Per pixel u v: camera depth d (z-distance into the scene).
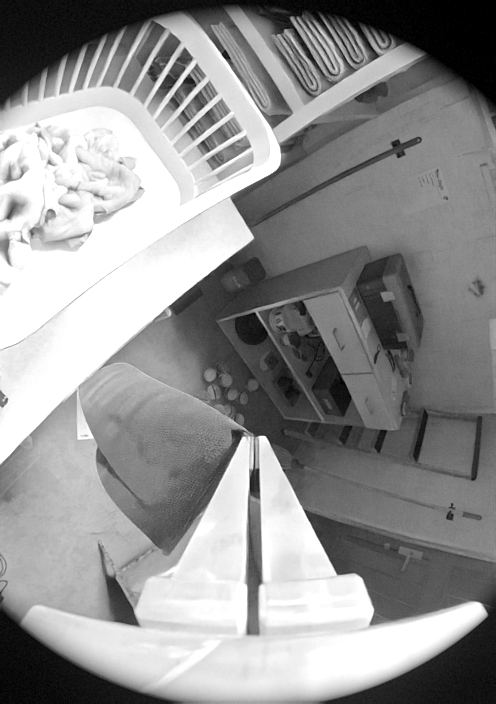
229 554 0.068
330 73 0.394
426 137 0.808
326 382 1.617
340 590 0.051
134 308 0.471
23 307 0.345
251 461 0.125
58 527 1.021
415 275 1.217
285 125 0.470
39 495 0.990
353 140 0.963
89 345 0.416
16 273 0.296
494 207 0.801
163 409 0.200
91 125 0.406
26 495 0.953
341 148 1.012
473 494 1.169
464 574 0.972
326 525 1.604
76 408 1.144
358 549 1.387
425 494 1.336
